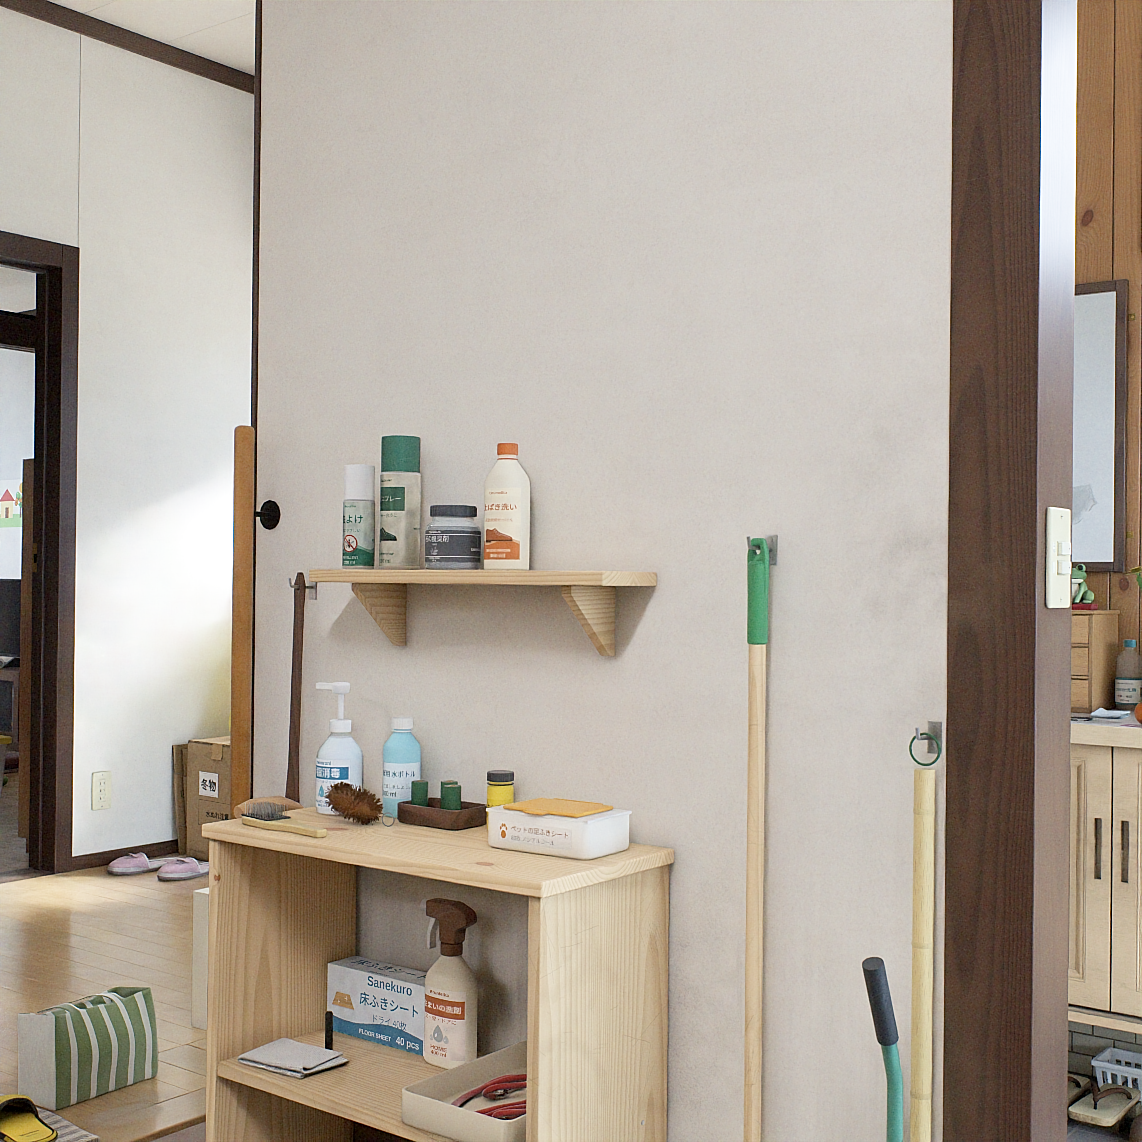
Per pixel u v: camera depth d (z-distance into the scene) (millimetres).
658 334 2024
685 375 1996
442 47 2277
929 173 1782
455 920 2123
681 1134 1987
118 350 4617
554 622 2130
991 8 1734
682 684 1994
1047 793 1727
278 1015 2232
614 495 2067
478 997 2212
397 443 2202
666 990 1989
